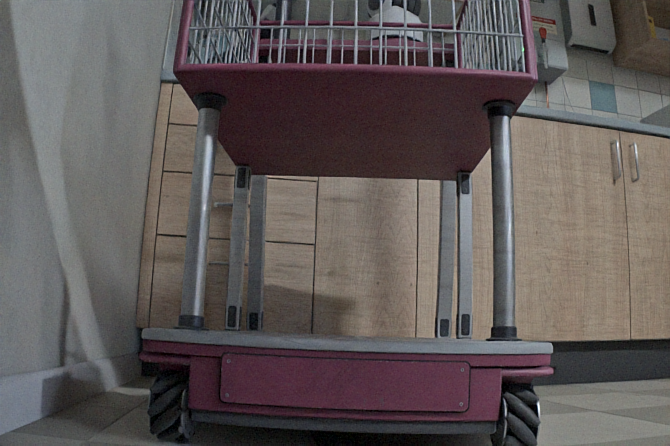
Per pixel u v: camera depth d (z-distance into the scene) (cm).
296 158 113.4
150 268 152.5
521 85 74.6
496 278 76.4
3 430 61.9
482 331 160.7
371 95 81.4
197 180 80.6
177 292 152.2
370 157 110.6
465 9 121.0
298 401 65.7
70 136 88.4
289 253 158.2
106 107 108.5
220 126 96.6
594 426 87.2
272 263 157.1
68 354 92.6
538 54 226.9
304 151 108.7
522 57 78.2
